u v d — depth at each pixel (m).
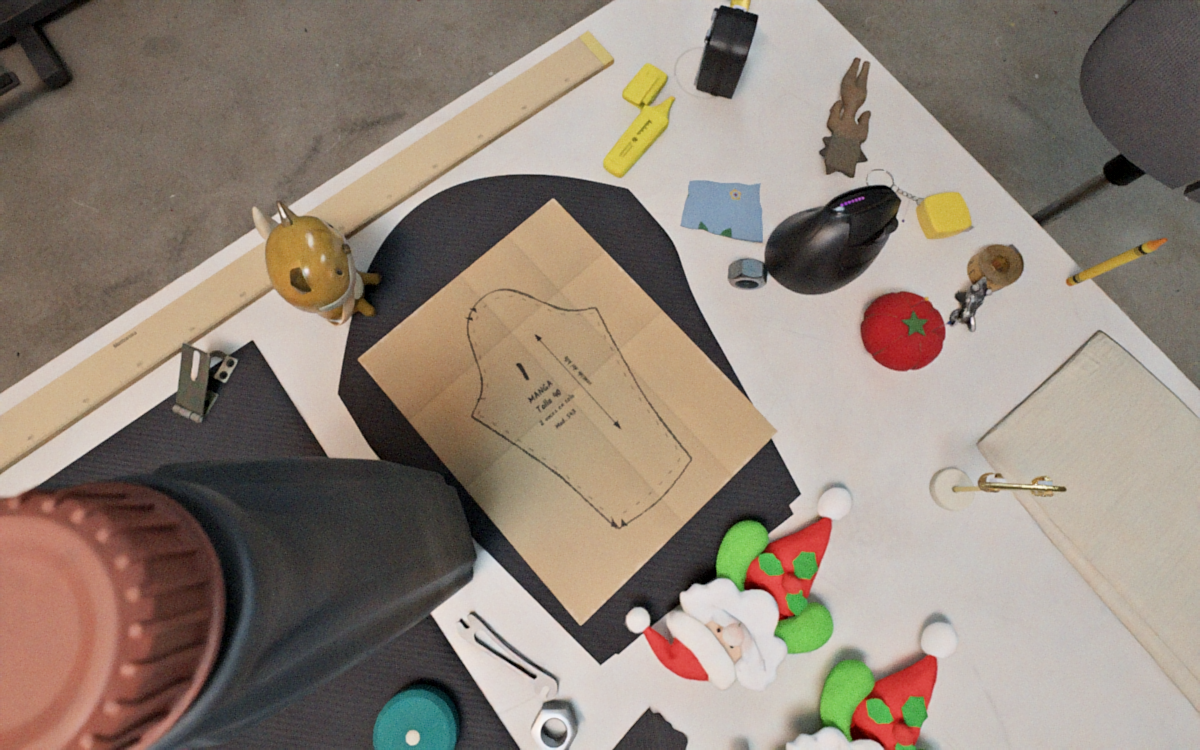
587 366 0.507
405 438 0.492
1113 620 0.468
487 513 0.478
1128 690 0.456
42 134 1.559
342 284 0.431
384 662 0.454
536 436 0.493
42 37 1.600
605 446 0.492
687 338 0.513
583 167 0.553
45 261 1.478
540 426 0.495
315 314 0.518
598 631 0.460
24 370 1.414
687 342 0.512
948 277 0.533
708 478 0.487
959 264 0.536
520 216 0.538
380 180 0.540
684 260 0.533
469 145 0.549
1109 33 0.658
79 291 1.461
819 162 0.558
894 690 0.433
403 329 0.512
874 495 0.488
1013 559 0.478
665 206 0.545
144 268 1.476
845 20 1.670
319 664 0.220
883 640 0.463
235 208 1.516
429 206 0.540
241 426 0.493
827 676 0.457
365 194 0.537
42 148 1.549
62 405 0.490
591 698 0.451
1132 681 0.458
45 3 1.558
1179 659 0.458
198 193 1.524
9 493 0.480
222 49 1.624
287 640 0.203
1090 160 1.579
